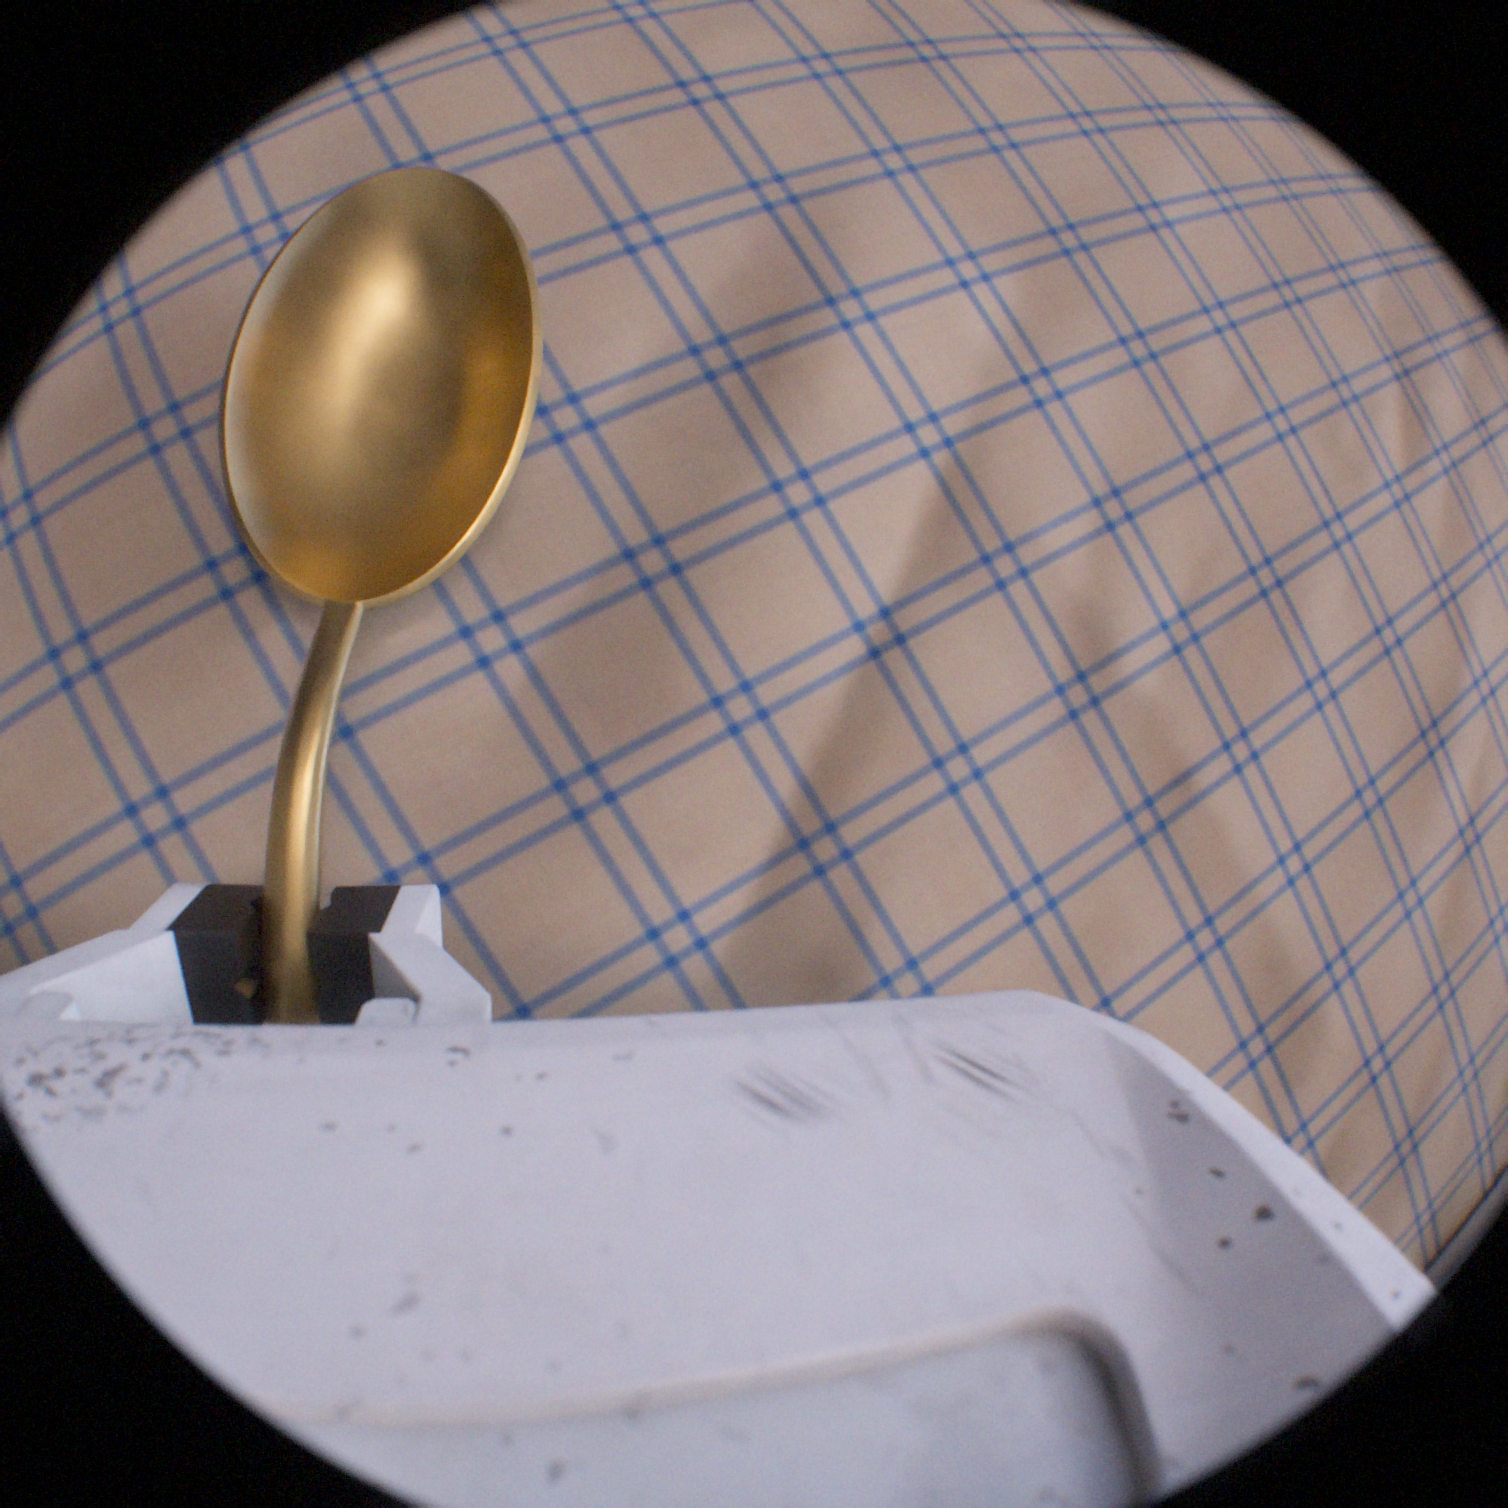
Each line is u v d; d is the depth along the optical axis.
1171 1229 0.051
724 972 0.138
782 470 0.145
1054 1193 0.055
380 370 0.125
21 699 0.111
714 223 0.145
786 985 0.140
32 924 0.110
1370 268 0.195
